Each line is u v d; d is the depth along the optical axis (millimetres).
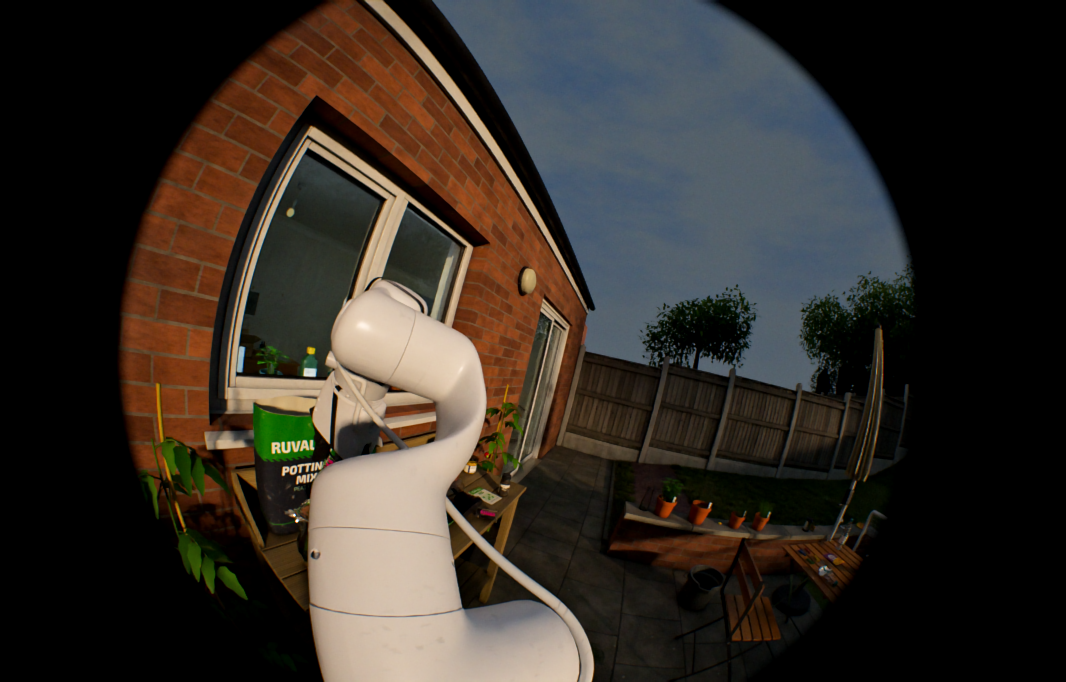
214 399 448
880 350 762
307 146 525
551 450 4604
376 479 114
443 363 237
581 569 1642
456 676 57
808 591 749
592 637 961
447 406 241
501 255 1665
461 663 65
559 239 2419
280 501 436
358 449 306
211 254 332
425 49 587
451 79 784
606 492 3198
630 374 4722
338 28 272
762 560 1313
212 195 276
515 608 115
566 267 3020
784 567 1178
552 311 3168
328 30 251
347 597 68
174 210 186
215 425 397
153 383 211
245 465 482
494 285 1673
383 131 671
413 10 377
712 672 473
